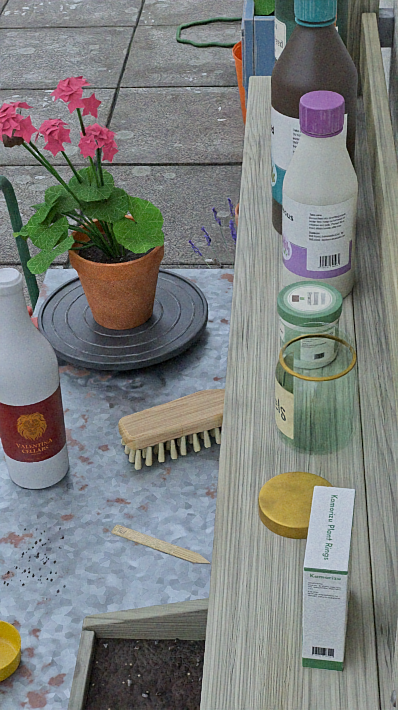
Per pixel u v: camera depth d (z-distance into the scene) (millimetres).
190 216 3564
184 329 1592
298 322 1017
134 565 1287
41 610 1242
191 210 3593
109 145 1401
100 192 1471
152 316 1620
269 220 1262
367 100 1311
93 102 1349
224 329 1634
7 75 4470
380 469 943
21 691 1160
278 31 1362
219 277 1740
